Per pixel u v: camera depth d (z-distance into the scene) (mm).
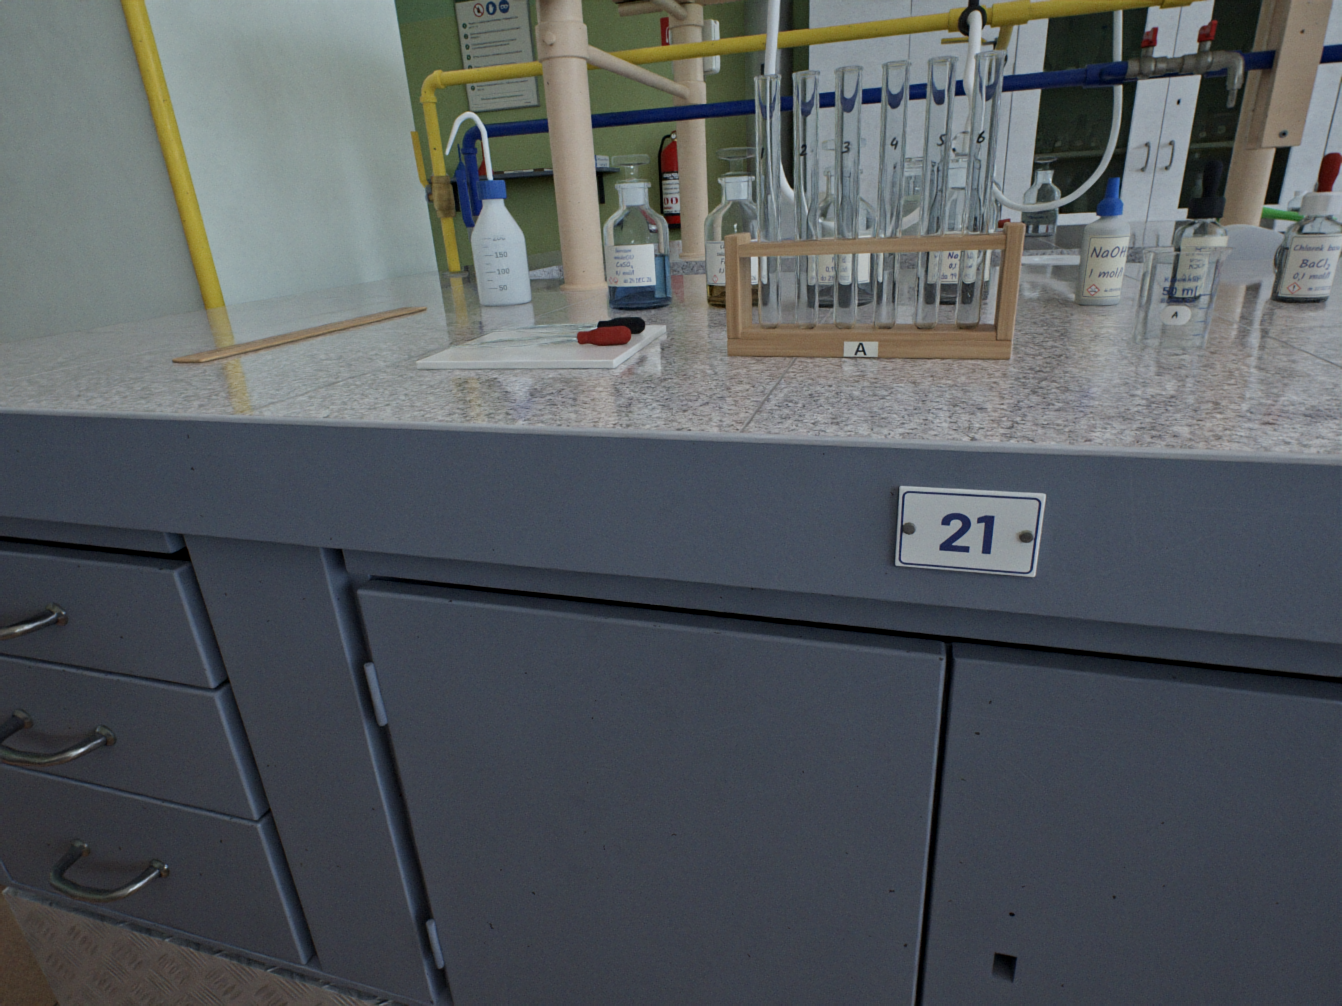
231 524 472
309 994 706
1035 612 342
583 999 586
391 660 511
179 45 1044
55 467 500
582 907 547
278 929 679
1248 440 308
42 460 502
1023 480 322
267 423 433
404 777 551
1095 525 321
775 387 436
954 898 446
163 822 670
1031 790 405
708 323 677
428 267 1604
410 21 4181
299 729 566
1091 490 316
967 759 409
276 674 551
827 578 366
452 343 647
